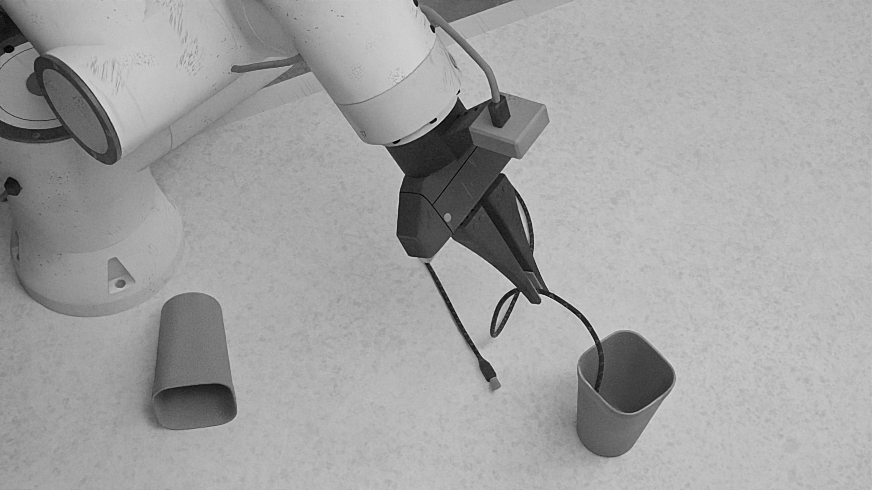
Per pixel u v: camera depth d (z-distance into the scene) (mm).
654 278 1062
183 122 943
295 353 1000
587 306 1041
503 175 822
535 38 1237
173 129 939
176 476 930
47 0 714
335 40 702
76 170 886
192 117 949
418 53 723
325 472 937
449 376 993
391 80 719
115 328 1007
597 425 909
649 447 962
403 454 949
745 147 1159
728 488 944
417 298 1038
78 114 736
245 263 1052
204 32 744
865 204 1123
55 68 714
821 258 1083
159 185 1046
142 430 952
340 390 981
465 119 744
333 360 998
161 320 967
